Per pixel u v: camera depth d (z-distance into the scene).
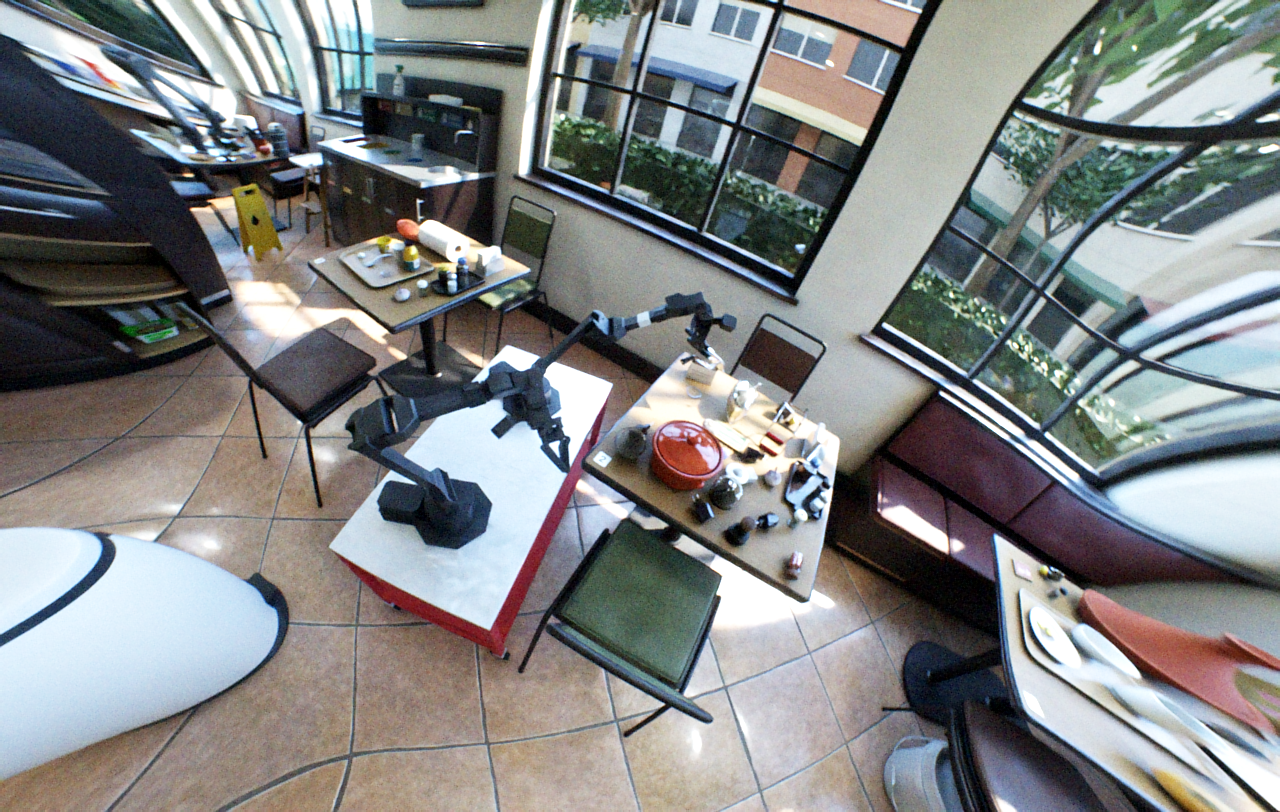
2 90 1.178
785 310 1.803
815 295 1.691
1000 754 0.821
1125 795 1.213
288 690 0.837
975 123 0.997
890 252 1.431
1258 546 1.189
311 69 2.493
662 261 1.985
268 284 2.157
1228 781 0.755
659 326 2.221
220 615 0.716
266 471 1.325
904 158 1.214
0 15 2.472
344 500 1.384
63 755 0.656
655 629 0.978
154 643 0.604
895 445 1.775
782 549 0.988
